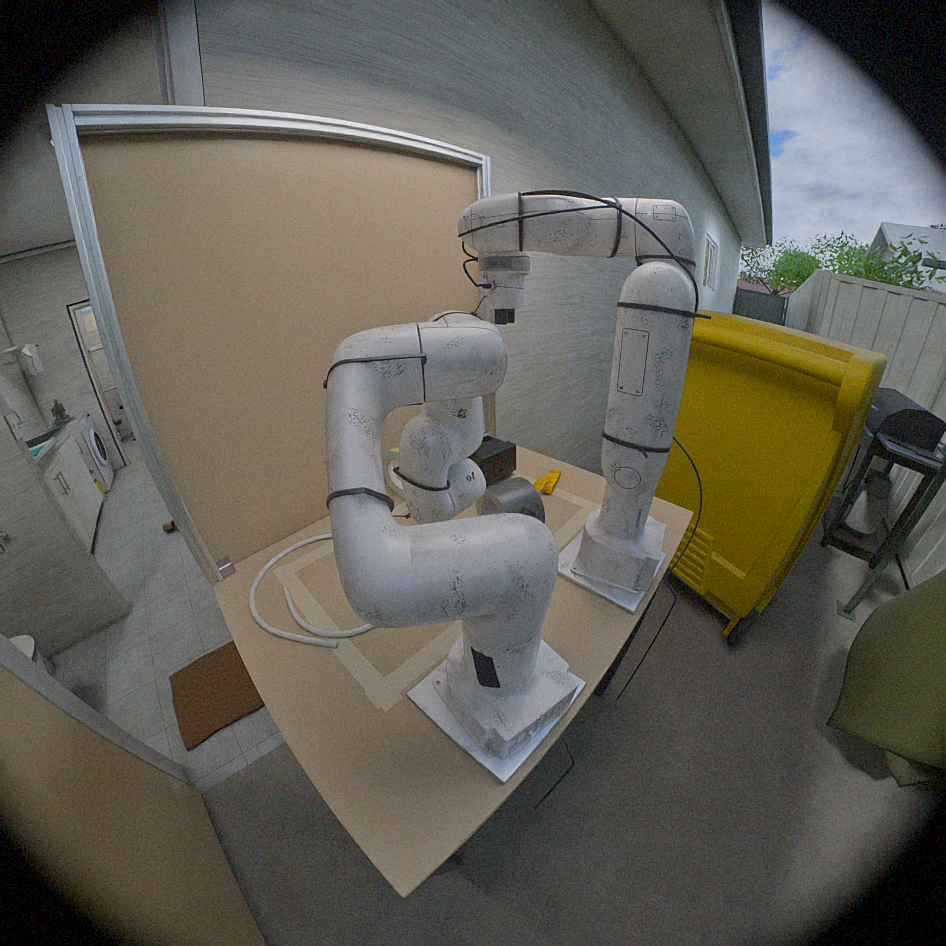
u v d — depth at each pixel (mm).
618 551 518
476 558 242
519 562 246
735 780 779
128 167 266
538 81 735
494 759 335
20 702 354
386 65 476
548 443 1564
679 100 1220
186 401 476
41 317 2023
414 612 238
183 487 516
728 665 1175
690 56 847
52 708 429
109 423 2963
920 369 1360
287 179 437
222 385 514
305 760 333
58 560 1110
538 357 1282
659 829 715
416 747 357
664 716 1054
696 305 315
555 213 313
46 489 1034
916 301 1231
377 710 399
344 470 253
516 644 285
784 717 911
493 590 243
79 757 422
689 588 1580
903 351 1418
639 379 321
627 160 1236
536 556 250
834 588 1374
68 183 212
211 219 387
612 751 979
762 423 954
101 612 1330
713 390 1098
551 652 381
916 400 1443
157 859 417
